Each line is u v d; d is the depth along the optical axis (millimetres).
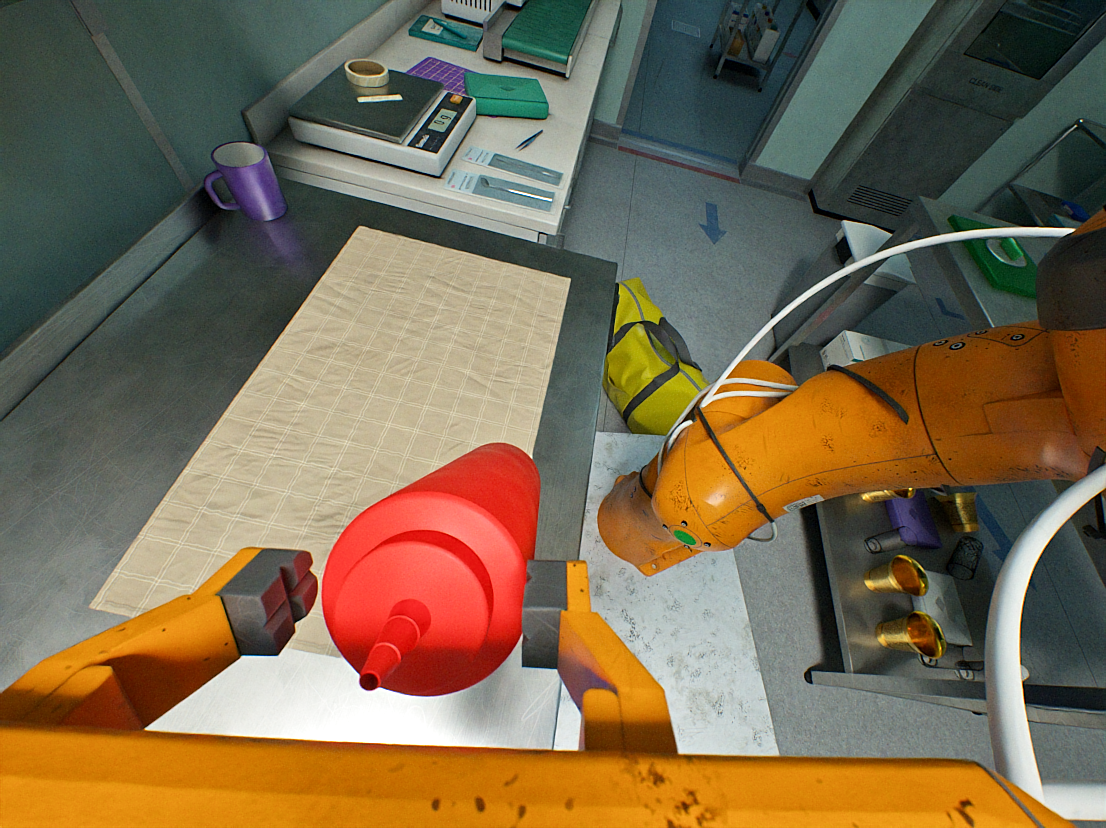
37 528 425
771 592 1439
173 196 693
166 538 441
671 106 3404
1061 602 1618
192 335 572
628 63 2521
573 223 2338
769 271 2429
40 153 507
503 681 429
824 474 334
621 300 1607
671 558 716
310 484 496
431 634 93
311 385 563
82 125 543
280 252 678
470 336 654
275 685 395
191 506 461
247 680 393
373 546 103
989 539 1715
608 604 669
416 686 93
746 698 632
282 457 507
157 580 420
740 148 3220
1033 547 118
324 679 404
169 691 77
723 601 703
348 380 577
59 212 541
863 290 1669
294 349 587
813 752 1211
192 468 482
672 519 397
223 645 85
